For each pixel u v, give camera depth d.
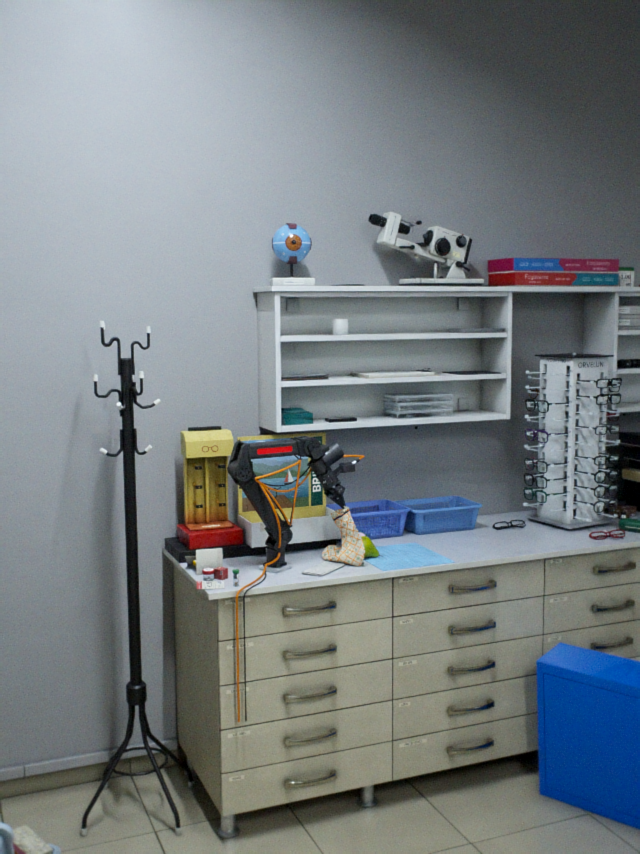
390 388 3.733
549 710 3.248
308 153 3.506
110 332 3.306
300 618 3.039
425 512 3.586
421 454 3.824
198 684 3.209
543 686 3.247
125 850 3.010
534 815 3.201
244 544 3.326
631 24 3.978
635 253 4.114
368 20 3.538
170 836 3.088
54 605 3.336
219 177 3.391
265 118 3.431
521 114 3.827
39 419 3.248
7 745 3.328
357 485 3.731
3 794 3.332
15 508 3.250
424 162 3.688
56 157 3.176
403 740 3.235
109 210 3.260
